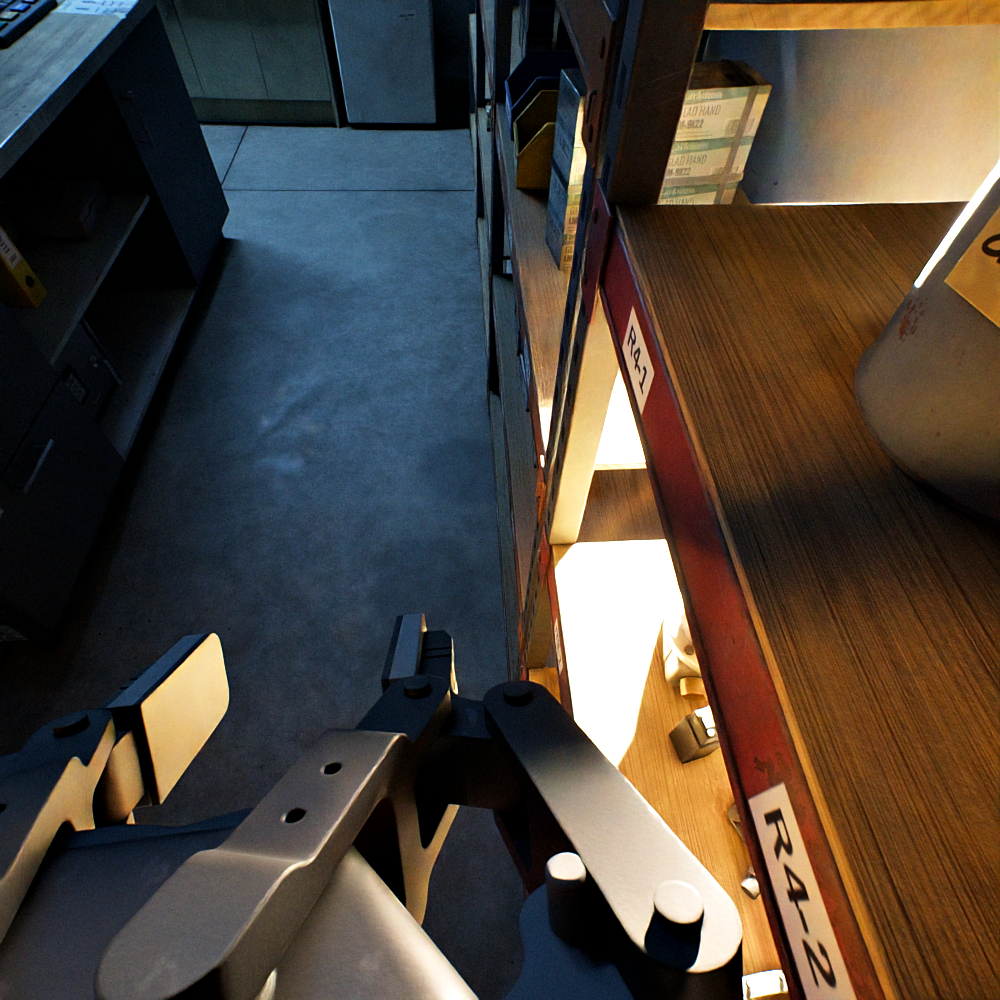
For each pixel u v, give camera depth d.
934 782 0.180
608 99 0.387
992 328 0.207
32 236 1.988
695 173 0.911
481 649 1.721
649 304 0.322
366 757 0.083
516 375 1.516
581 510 0.669
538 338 0.892
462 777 0.105
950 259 0.226
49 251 1.942
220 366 2.400
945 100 0.748
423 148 3.628
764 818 0.205
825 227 0.376
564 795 0.080
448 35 3.908
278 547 1.902
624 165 0.368
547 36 1.458
